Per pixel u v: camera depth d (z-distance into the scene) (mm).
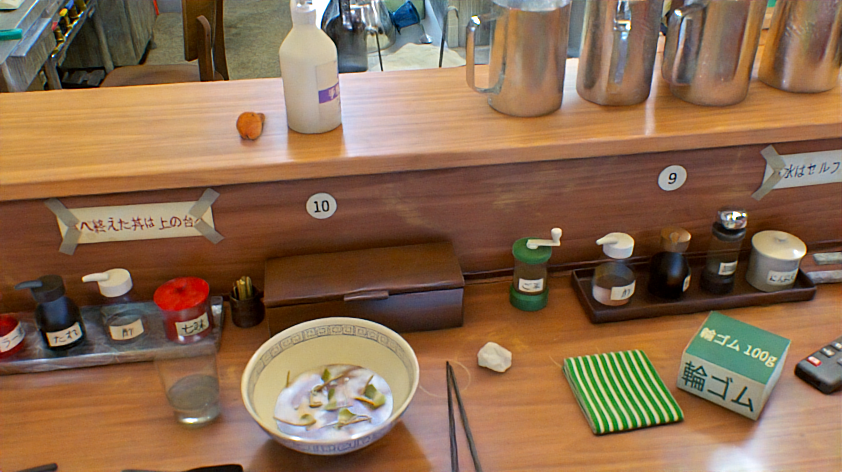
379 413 962
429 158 1101
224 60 2844
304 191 1122
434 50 1974
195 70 2862
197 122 1179
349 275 1113
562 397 1031
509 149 1109
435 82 1286
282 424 949
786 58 1212
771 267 1170
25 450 975
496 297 1201
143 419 1012
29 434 995
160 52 4233
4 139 1140
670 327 1140
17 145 1125
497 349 1061
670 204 1214
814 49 1188
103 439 986
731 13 1118
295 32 1086
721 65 1159
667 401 1008
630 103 1201
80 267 1144
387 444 972
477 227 1193
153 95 1258
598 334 1130
